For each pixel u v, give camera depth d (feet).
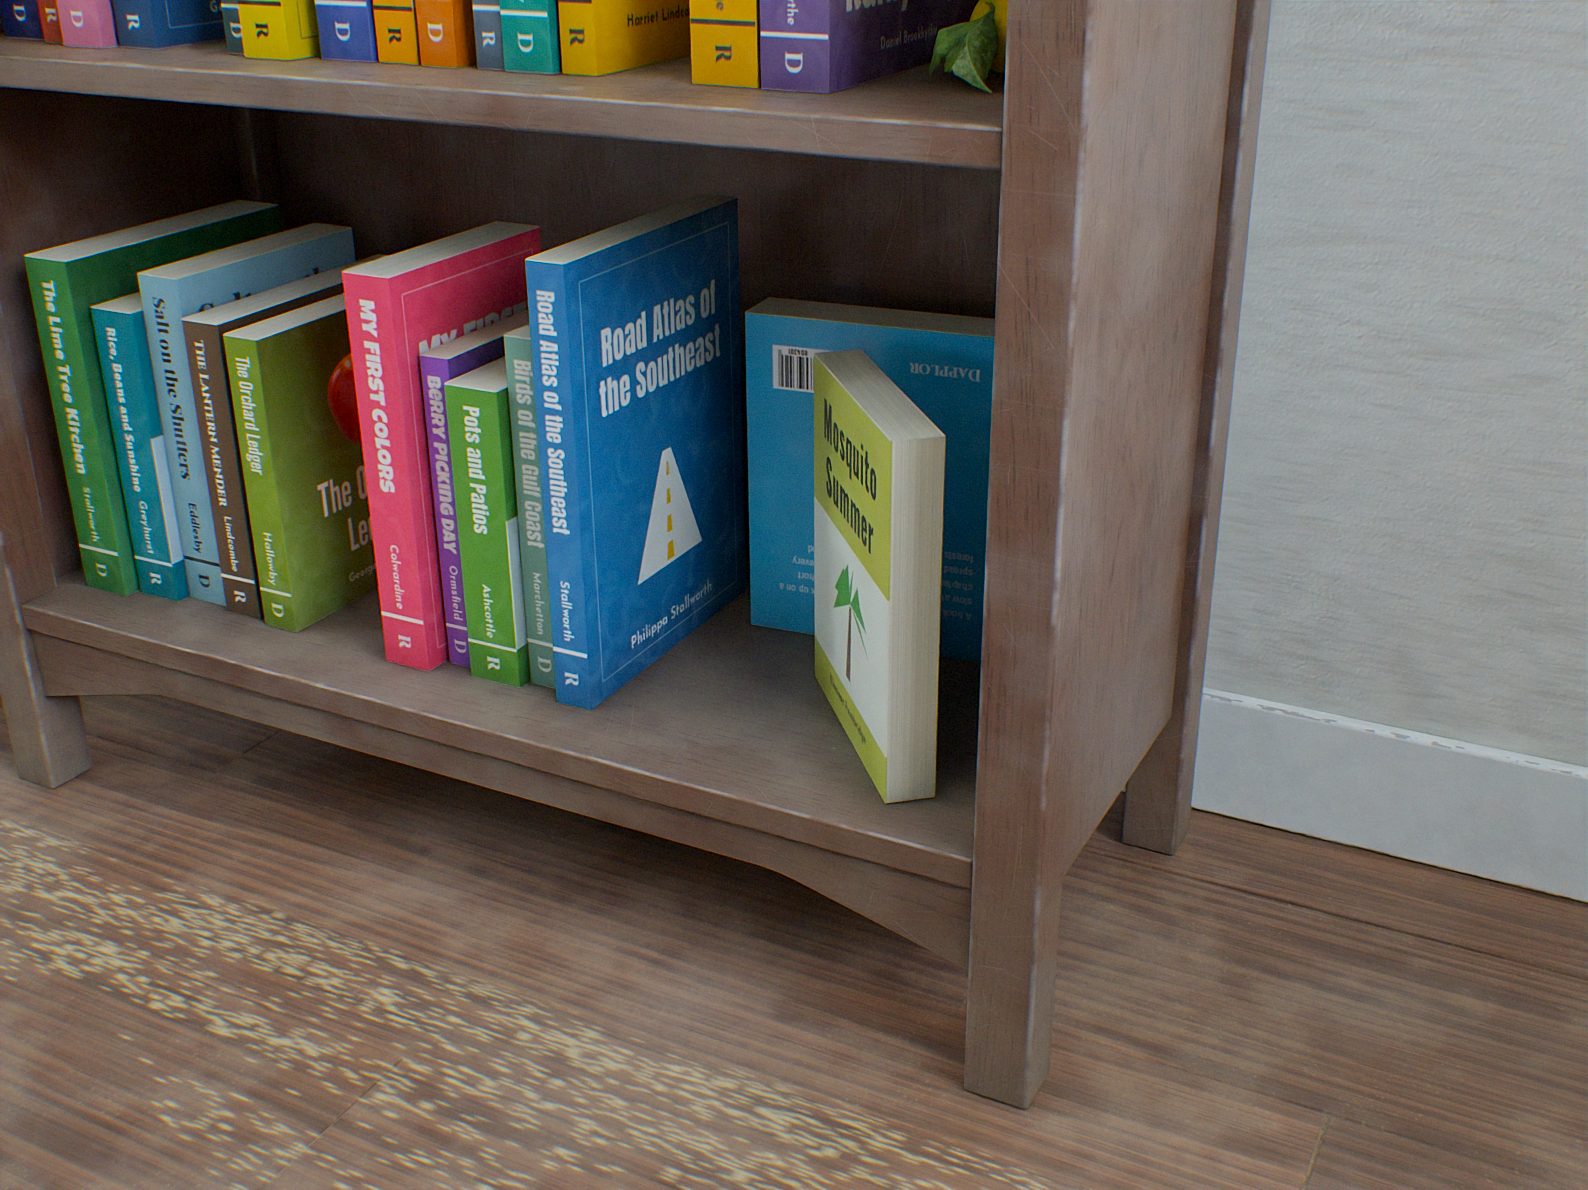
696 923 3.412
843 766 3.059
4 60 3.140
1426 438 3.290
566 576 3.161
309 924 3.421
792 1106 2.926
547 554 3.163
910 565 2.767
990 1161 2.802
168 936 3.389
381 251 4.121
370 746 3.382
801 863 2.971
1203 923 3.398
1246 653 3.627
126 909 3.468
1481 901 3.457
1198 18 2.736
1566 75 2.955
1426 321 3.211
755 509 3.486
